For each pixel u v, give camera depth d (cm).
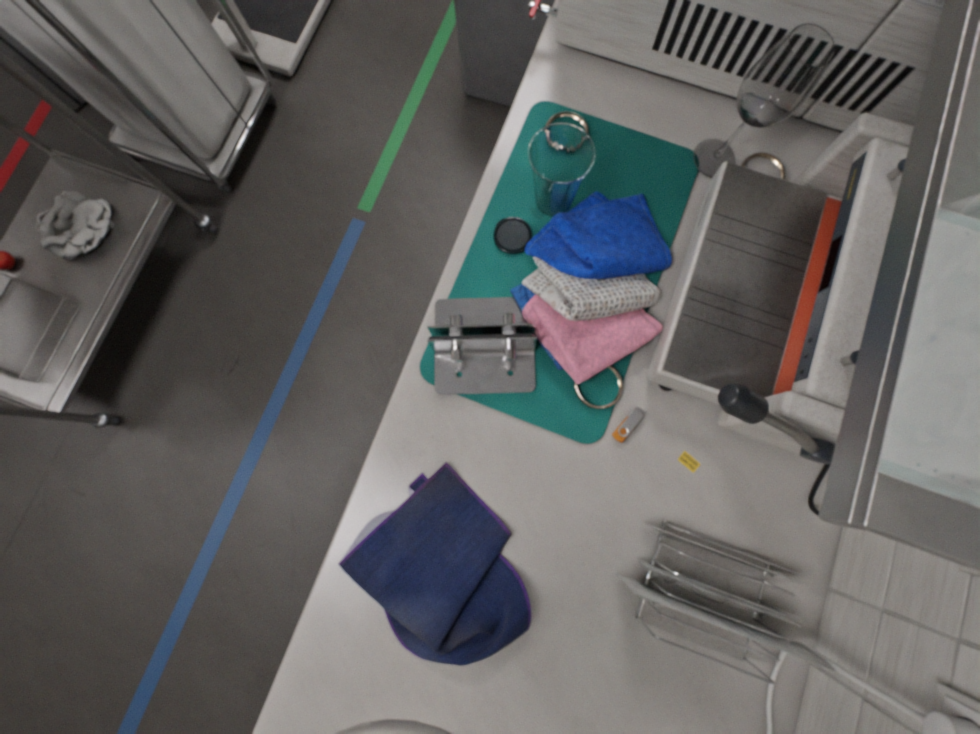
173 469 160.0
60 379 136.8
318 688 65.9
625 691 65.6
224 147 168.5
